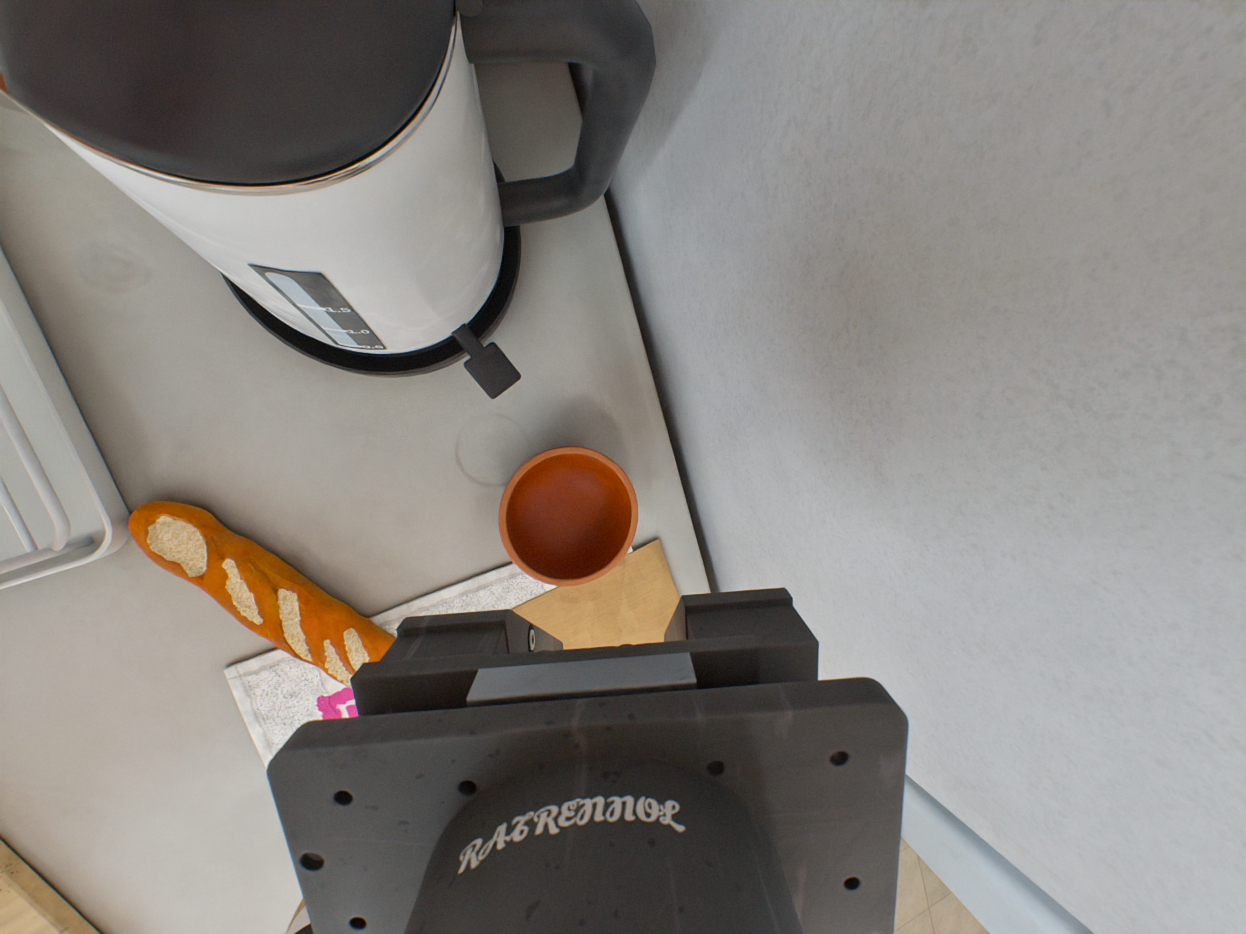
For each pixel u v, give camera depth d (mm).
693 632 101
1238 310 94
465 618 110
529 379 352
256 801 326
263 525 313
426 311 244
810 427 230
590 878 57
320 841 77
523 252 344
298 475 316
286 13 112
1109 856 155
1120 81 99
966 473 160
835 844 80
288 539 318
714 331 287
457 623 108
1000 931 1316
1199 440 105
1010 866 1275
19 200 267
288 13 112
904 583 203
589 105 201
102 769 300
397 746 74
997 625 167
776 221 207
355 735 75
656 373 399
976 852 1336
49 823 295
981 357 143
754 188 214
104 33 104
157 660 303
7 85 104
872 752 76
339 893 80
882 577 215
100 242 278
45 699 289
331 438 320
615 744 74
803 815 78
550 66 338
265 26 111
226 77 111
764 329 240
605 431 372
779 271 216
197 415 298
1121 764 142
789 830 79
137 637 299
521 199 277
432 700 90
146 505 280
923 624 201
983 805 201
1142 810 141
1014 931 1262
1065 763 159
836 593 253
